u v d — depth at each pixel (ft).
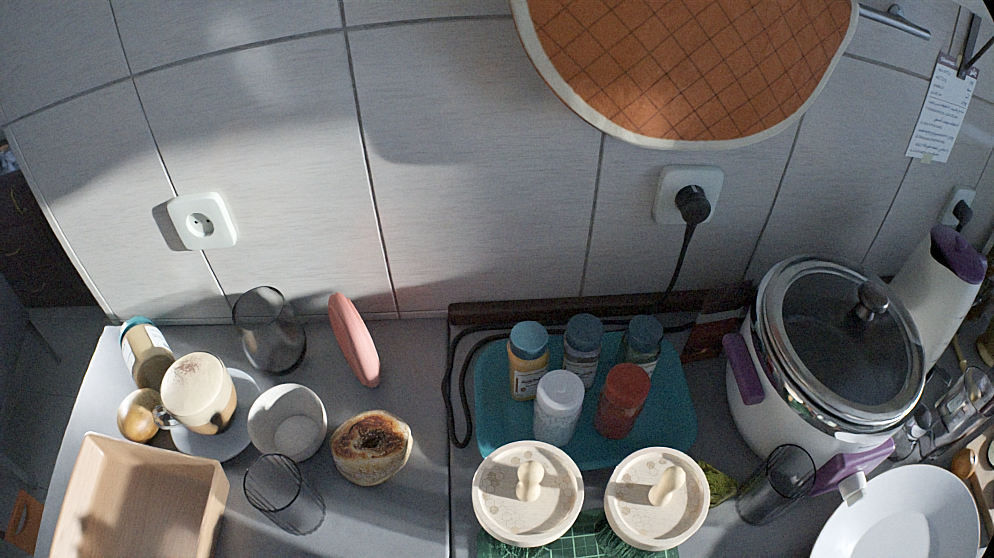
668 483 1.239
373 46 1.455
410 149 1.739
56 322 6.251
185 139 1.626
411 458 1.886
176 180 1.751
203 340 2.298
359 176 1.809
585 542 1.615
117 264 2.052
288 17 1.354
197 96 1.509
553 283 2.249
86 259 2.014
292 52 1.442
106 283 2.142
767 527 1.563
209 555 1.498
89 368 2.159
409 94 1.586
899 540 1.352
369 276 2.179
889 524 1.418
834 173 1.811
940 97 1.448
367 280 2.196
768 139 1.708
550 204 1.935
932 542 1.285
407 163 1.781
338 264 2.121
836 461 1.380
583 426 1.944
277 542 1.627
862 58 1.410
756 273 2.253
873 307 1.356
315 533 1.663
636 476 1.423
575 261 2.157
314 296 2.258
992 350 1.805
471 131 1.698
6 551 3.516
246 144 1.673
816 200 1.922
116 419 1.957
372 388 2.111
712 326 1.952
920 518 1.386
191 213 1.831
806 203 1.936
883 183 1.835
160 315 2.329
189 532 1.600
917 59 1.351
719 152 1.761
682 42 1.252
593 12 1.203
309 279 2.179
